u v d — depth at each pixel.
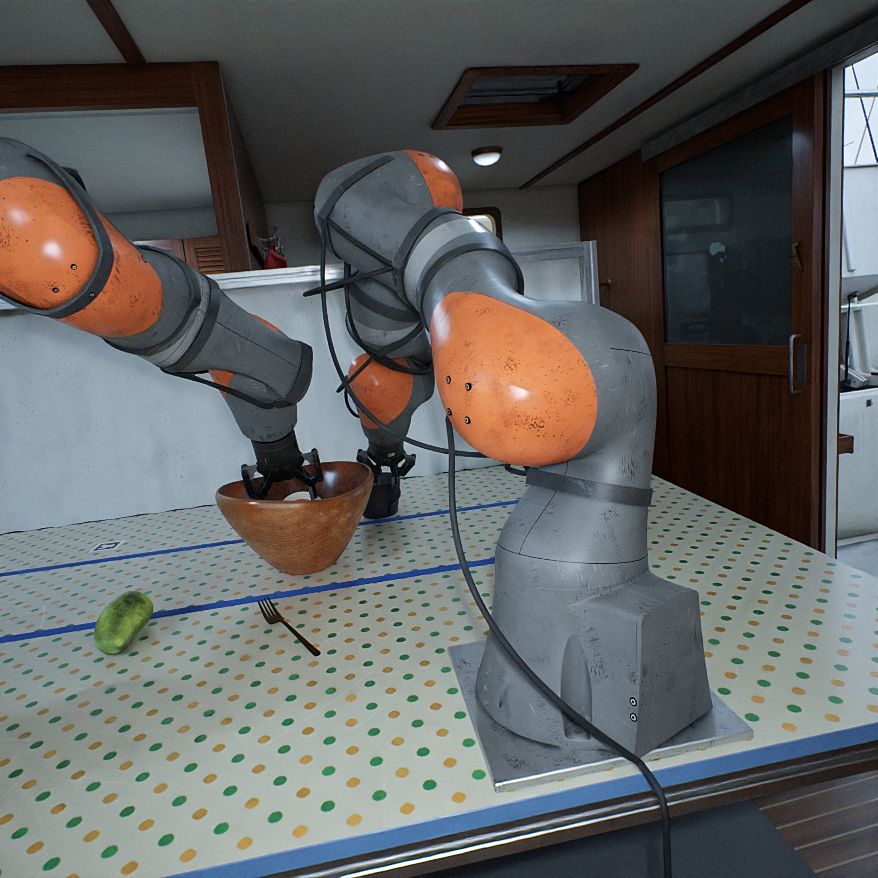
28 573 1.368
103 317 0.654
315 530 1.114
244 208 1.910
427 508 1.542
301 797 0.623
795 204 2.173
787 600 0.913
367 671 0.839
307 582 1.160
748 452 2.610
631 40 1.826
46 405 1.670
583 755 0.626
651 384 0.654
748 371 2.524
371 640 0.921
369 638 0.928
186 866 0.555
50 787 0.676
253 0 1.399
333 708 0.765
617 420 0.629
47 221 0.576
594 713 0.632
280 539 1.110
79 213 0.604
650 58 1.978
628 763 0.619
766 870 1.186
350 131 2.398
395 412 1.191
